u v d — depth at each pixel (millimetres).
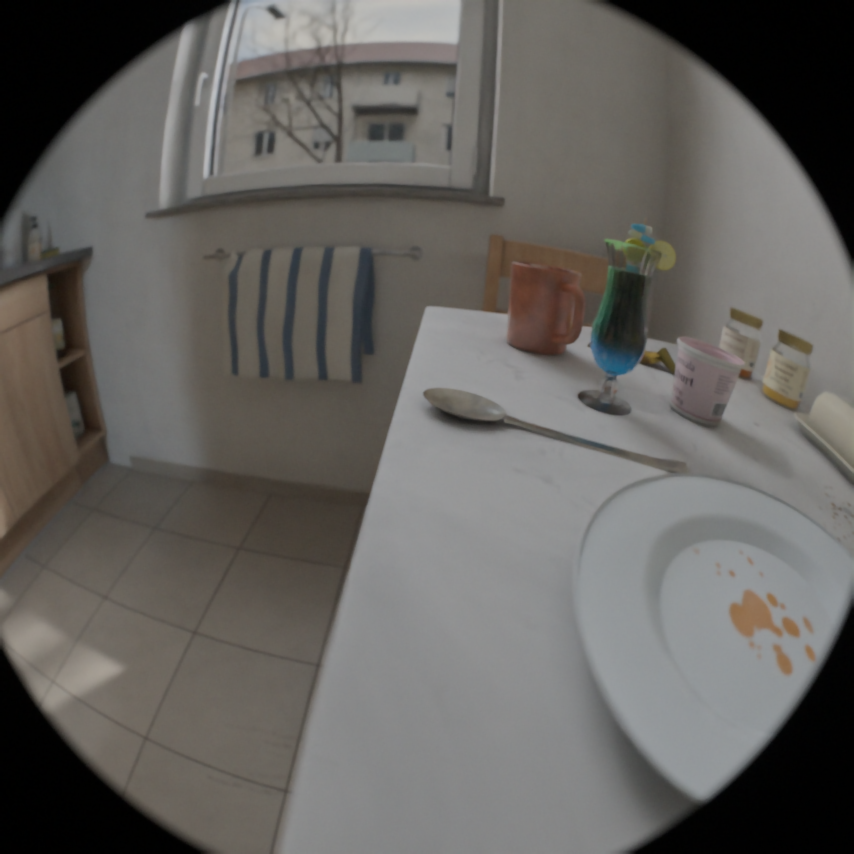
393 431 263
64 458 1076
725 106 488
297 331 1049
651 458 250
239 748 606
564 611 143
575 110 791
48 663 602
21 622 662
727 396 296
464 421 282
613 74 712
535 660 123
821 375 395
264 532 1220
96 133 813
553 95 778
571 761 87
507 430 275
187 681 720
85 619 772
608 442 270
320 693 109
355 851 62
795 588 130
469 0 699
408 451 242
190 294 1103
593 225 940
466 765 89
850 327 317
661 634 118
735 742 68
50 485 1000
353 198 963
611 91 741
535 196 924
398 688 113
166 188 969
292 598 1006
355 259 954
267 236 1018
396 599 147
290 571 1091
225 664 789
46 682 552
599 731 96
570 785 80
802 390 379
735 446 281
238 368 1102
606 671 99
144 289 1096
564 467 237
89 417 1320
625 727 80
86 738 483
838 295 334
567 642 130
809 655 93
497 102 818
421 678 117
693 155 682
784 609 120
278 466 1360
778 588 132
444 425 275
